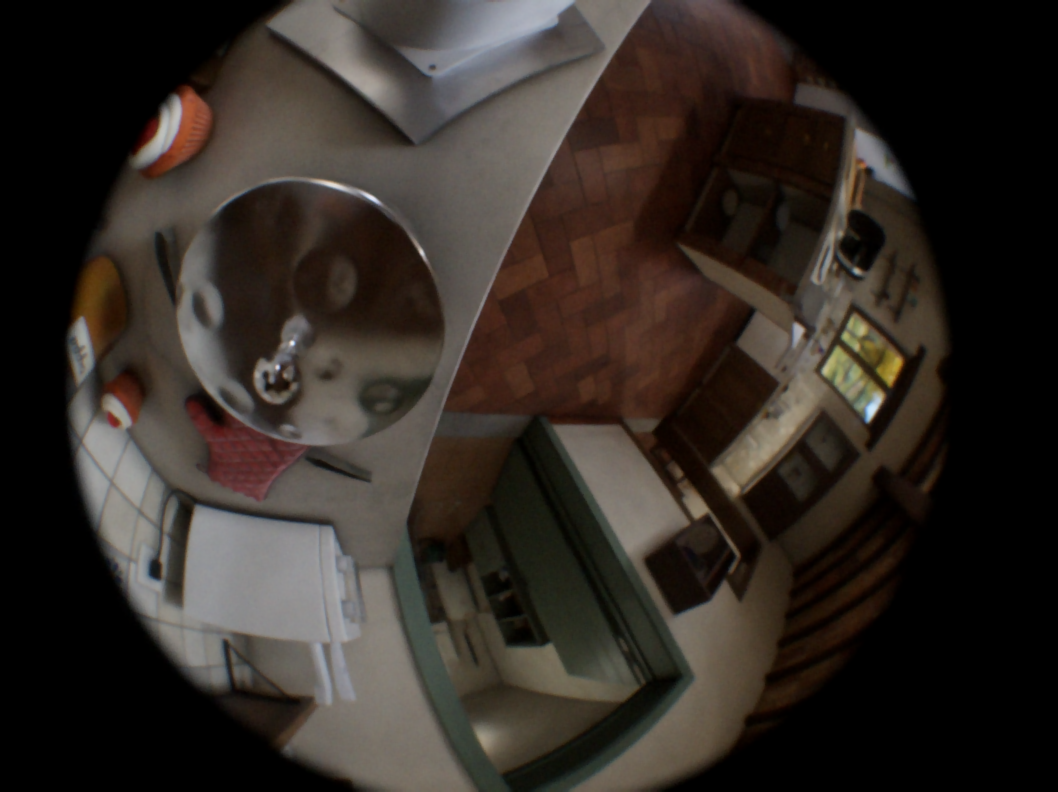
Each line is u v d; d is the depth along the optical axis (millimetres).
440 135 142
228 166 76
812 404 1759
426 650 536
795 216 763
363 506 425
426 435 353
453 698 399
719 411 2525
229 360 106
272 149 91
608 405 2259
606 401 2202
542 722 964
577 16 64
